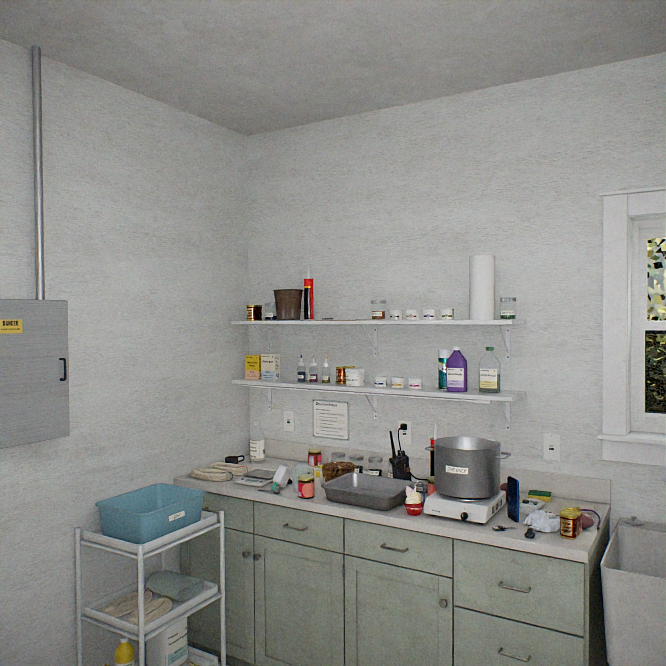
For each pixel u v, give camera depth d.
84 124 2.601
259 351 3.522
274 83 2.742
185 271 3.117
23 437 2.269
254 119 3.239
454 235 2.908
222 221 3.356
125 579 2.804
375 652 2.503
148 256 2.908
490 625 2.247
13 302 2.232
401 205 3.045
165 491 2.850
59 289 2.504
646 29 2.246
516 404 2.776
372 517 2.458
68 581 2.550
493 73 2.644
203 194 3.227
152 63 2.519
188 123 3.129
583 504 2.533
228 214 3.399
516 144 2.750
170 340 3.032
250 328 3.552
